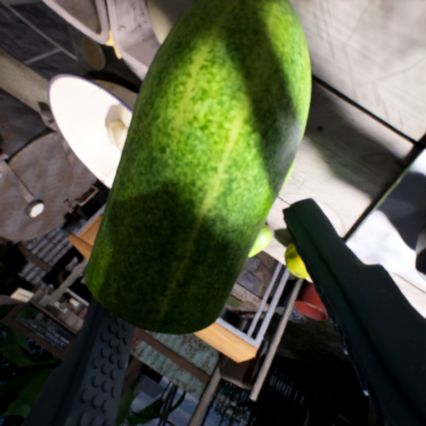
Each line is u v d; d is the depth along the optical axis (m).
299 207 0.082
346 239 0.458
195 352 2.663
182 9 0.241
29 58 1.029
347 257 0.061
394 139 0.293
